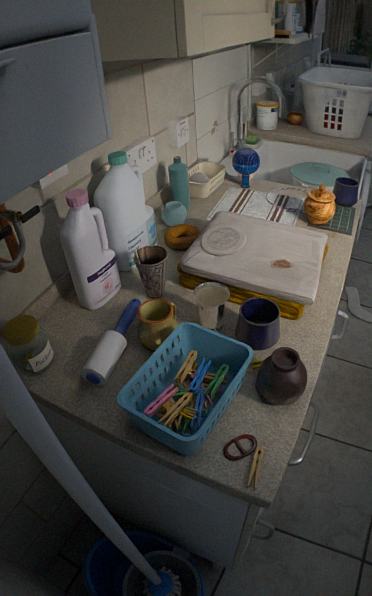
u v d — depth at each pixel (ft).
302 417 2.042
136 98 3.166
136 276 3.111
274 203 3.862
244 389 2.223
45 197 2.592
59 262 2.926
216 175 4.041
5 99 1.055
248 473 1.827
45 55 1.126
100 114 1.480
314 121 5.537
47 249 2.764
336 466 4.601
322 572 3.617
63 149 1.362
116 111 2.987
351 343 6.180
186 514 2.551
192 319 2.696
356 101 4.948
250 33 2.582
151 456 1.987
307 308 2.691
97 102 1.439
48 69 1.161
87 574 3.134
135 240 3.052
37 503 3.400
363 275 7.499
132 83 3.046
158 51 1.942
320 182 4.918
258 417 2.071
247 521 2.091
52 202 2.670
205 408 2.137
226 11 2.187
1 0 0.917
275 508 4.285
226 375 2.299
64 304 2.916
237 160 3.919
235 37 2.365
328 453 4.761
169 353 2.225
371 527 3.921
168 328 2.386
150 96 3.342
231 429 2.030
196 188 3.977
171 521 2.921
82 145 1.448
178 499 2.372
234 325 2.622
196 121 4.264
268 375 2.039
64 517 3.941
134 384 2.002
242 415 2.091
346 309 6.800
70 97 1.300
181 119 3.794
